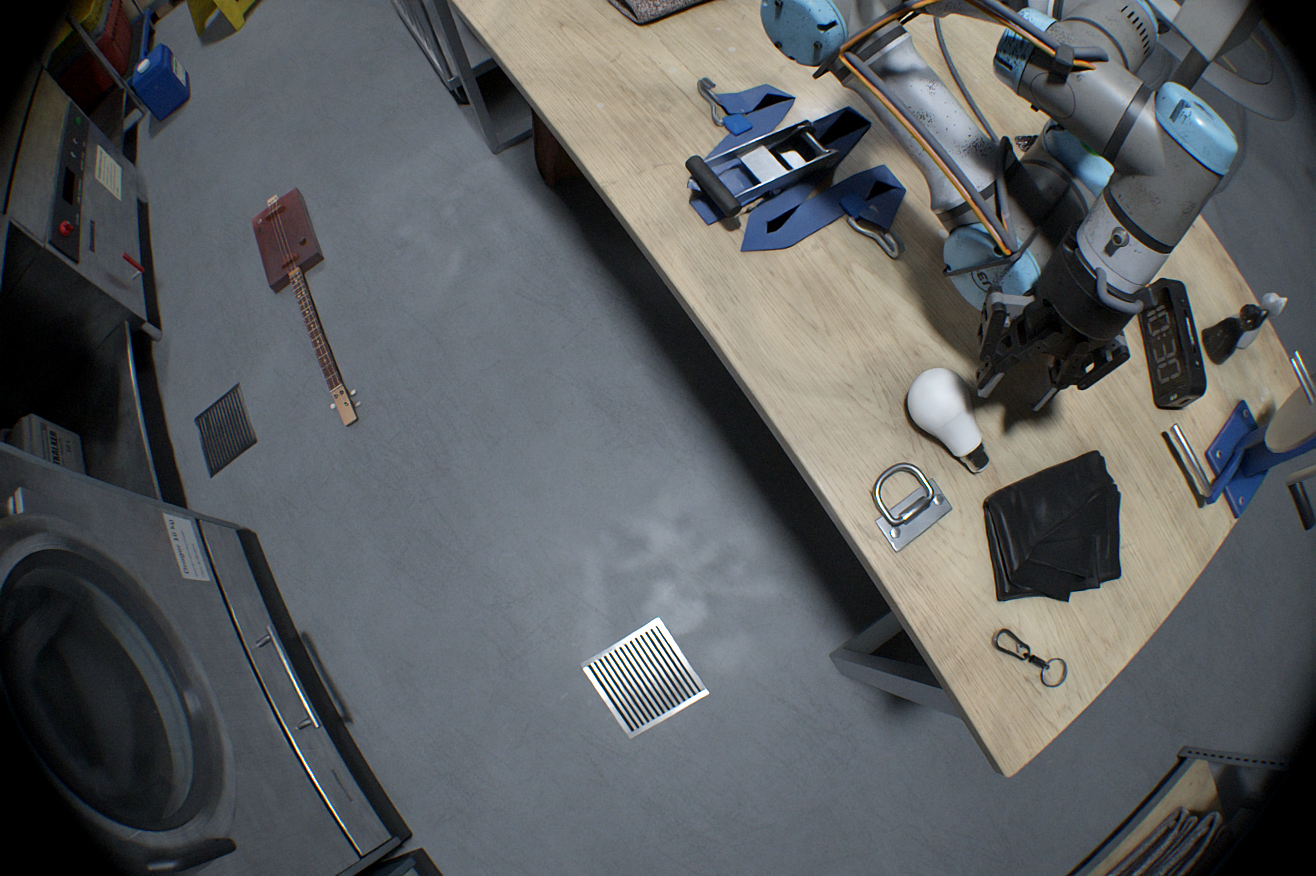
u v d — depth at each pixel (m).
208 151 1.892
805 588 1.408
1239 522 1.368
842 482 0.592
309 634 1.402
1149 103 0.270
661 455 1.506
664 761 1.307
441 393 1.568
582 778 1.299
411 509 1.488
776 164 0.654
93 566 0.726
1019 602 0.550
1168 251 0.315
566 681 1.366
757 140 0.656
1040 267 0.443
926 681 0.755
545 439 1.526
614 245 1.665
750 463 1.493
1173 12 0.650
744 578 1.420
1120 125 0.285
